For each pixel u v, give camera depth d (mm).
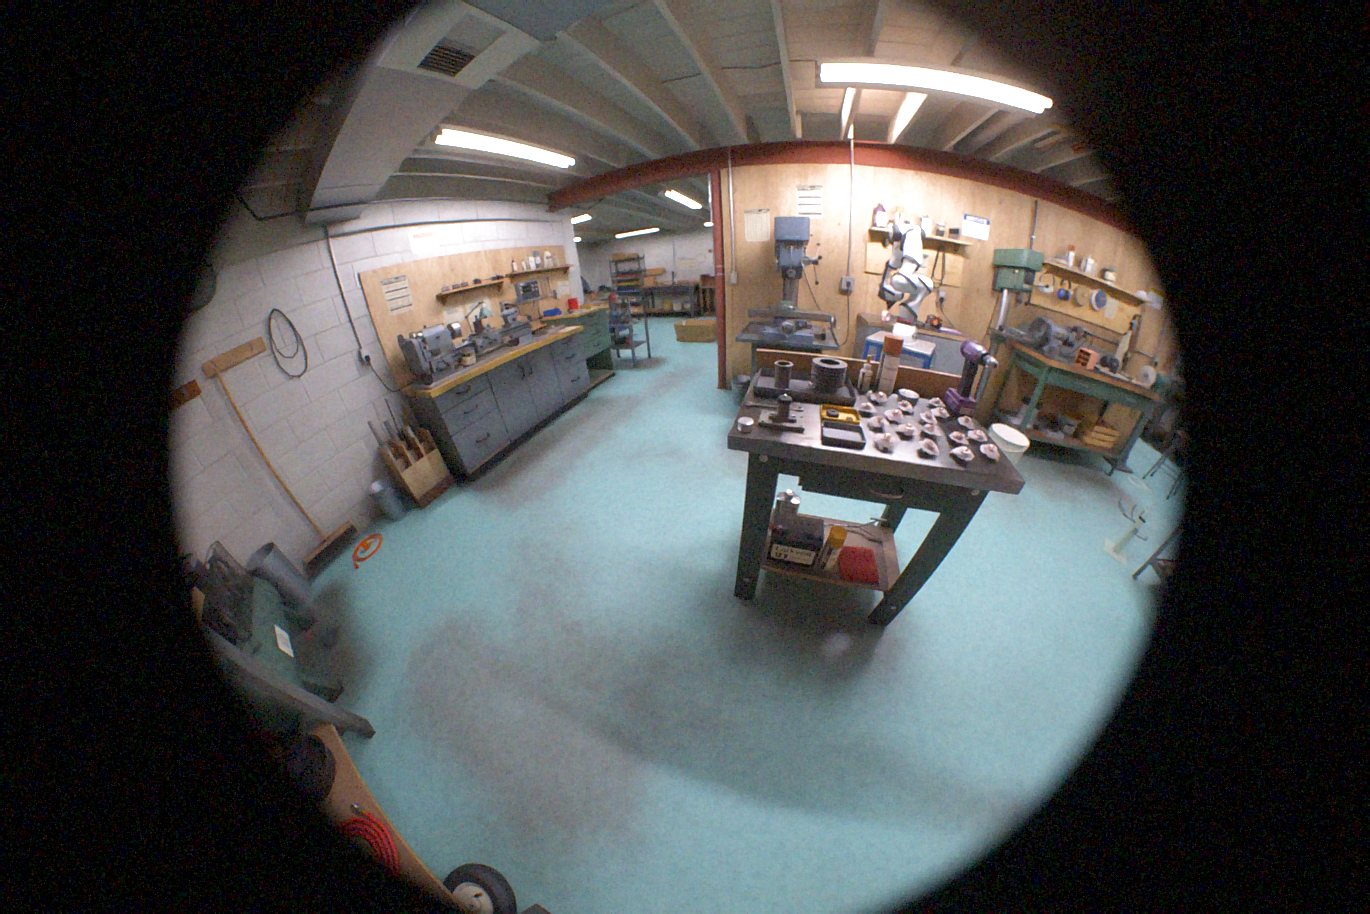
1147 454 1287
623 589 1283
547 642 1057
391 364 1674
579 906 284
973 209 1349
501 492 1929
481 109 928
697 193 3801
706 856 426
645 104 1416
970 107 739
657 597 1240
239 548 723
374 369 1566
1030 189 1030
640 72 972
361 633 946
